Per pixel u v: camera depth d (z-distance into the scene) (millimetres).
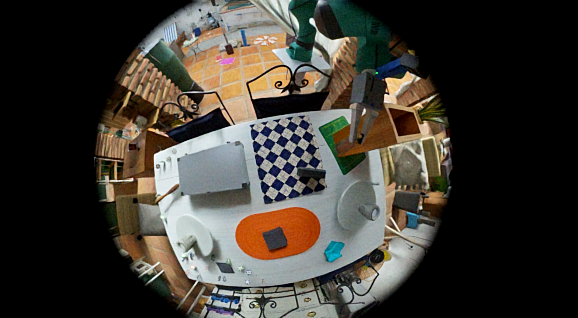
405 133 252
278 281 419
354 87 188
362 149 316
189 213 467
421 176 451
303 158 492
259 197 479
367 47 108
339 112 524
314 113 522
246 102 1358
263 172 487
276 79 1403
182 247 306
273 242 412
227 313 507
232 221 466
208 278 412
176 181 486
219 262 430
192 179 423
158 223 548
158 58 455
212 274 419
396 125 288
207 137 511
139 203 466
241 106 1351
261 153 496
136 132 1359
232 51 1456
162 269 1014
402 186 652
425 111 878
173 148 476
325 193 478
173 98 762
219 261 435
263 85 1390
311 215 456
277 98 491
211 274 419
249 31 1633
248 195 480
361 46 119
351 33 96
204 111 1354
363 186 419
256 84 1394
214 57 1513
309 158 492
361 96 170
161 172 491
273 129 507
